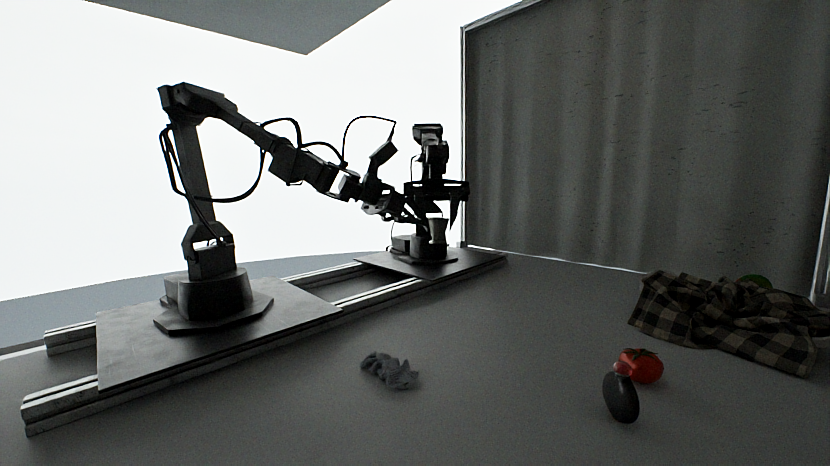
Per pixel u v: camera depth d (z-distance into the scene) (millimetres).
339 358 584
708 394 465
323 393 488
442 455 373
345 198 606
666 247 1024
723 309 618
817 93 765
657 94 987
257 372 545
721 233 915
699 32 909
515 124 1328
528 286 956
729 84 871
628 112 1051
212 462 368
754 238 881
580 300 838
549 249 1295
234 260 709
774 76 817
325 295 912
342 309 690
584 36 1109
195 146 653
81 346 631
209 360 550
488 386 497
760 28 819
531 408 447
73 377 535
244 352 583
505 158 1372
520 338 645
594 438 392
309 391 493
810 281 813
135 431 415
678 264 1006
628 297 851
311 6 2571
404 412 444
